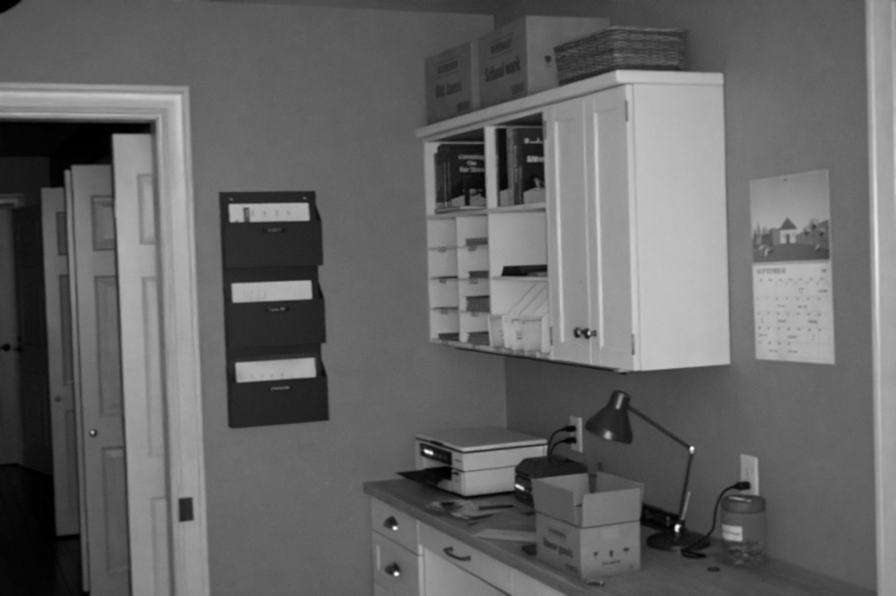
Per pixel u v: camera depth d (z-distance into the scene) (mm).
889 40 2698
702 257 3270
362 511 4425
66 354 7140
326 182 4346
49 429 9189
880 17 2718
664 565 3127
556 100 3481
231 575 4247
